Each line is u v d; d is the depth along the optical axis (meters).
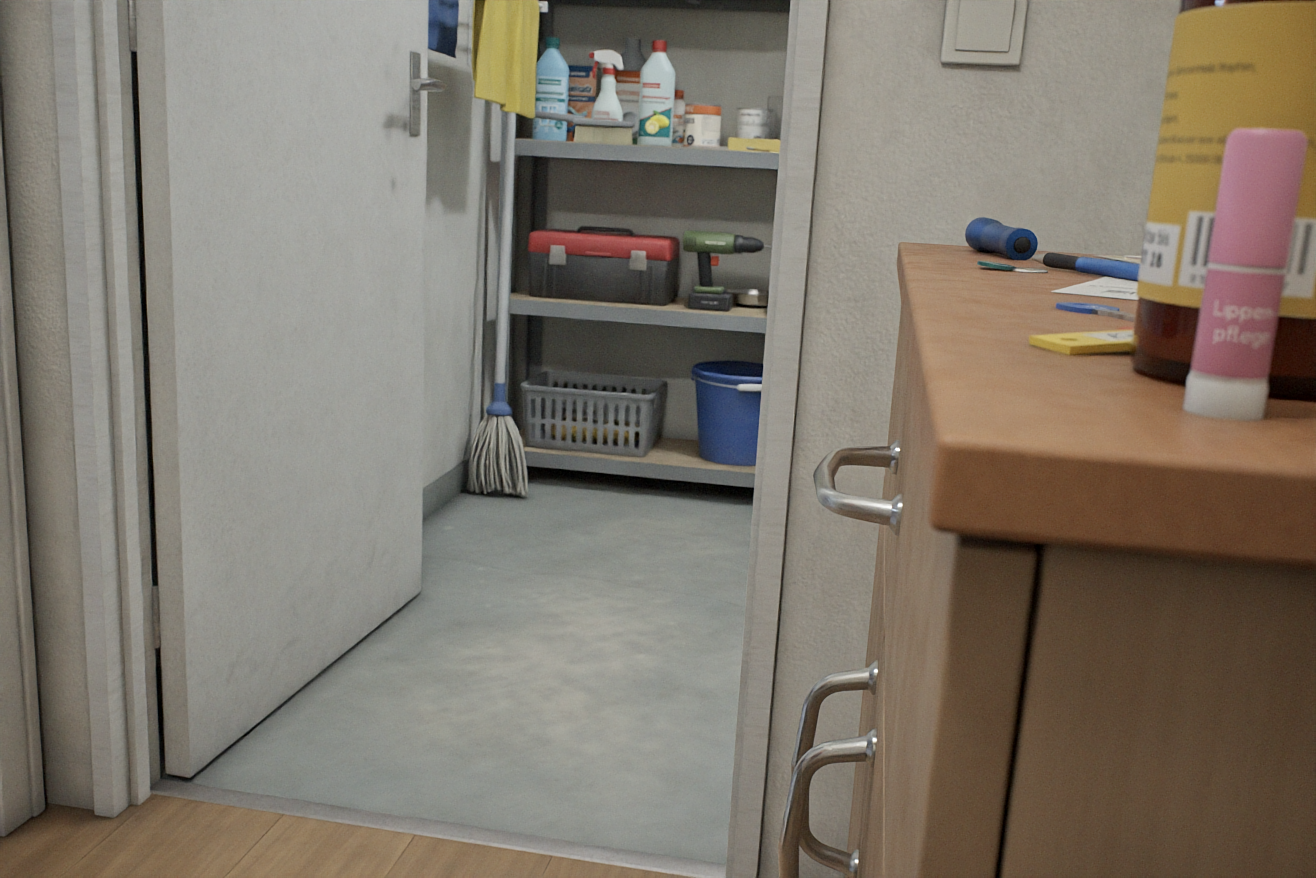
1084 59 1.240
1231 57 0.316
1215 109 0.320
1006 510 0.257
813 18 1.269
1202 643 0.263
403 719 1.985
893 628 0.558
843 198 1.313
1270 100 0.310
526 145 3.237
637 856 1.623
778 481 1.381
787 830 0.660
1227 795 0.269
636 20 3.447
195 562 1.707
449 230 3.066
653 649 2.327
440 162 2.960
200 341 1.665
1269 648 0.261
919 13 1.260
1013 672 0.274
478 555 2.816
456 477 3.280
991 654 0.274
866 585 1.400
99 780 1.642
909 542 0.483
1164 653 0.265
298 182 1.880
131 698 1.650
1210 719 0.266
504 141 3.243
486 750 1.896
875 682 0.727
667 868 1.600
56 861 1.547
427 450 3.057
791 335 1.343
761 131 3.311
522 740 1.935
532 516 3.145
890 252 1.316
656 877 1.583
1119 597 0.264
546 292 3.377
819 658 1.429
